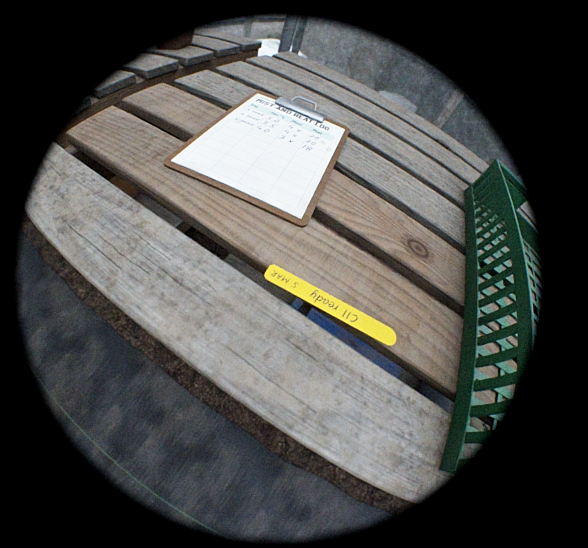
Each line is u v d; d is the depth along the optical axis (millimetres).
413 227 266
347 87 447
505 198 231
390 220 262
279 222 224
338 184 271
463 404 165
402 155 347
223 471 707
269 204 228
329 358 172
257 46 508
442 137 441
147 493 619
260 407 147
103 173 296
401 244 247
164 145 242
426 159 363
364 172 296
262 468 735
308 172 263
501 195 241
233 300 177
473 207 296
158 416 741
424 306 215
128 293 162
